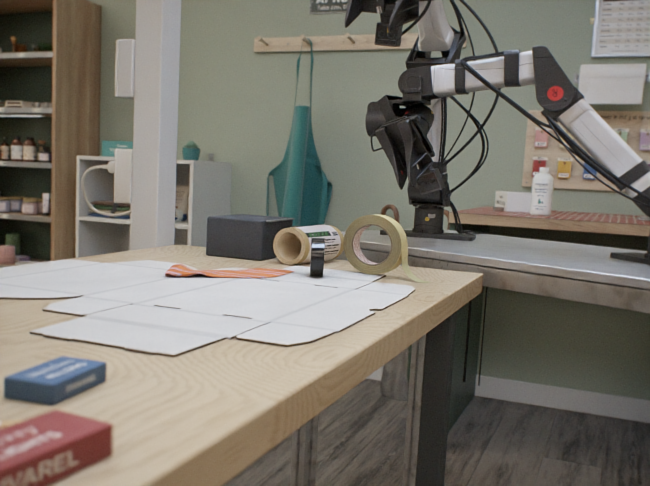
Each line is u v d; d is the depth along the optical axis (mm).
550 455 2496
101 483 351
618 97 2698
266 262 1201
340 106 3272
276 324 714
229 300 830
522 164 2989
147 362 567
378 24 1266
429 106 1473
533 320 3029
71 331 646
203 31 3507
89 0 3748
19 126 3988
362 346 651
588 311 2942
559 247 1457
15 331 648
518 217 2335
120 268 1041
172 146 1381
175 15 1350
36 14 3873
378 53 3182
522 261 1178
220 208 3451
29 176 3993
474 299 2914
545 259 1223
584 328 2954
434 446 1165
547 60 1220
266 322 722
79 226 3484
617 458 2497
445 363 1146
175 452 393
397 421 2770
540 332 3022
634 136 2803
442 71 1300
